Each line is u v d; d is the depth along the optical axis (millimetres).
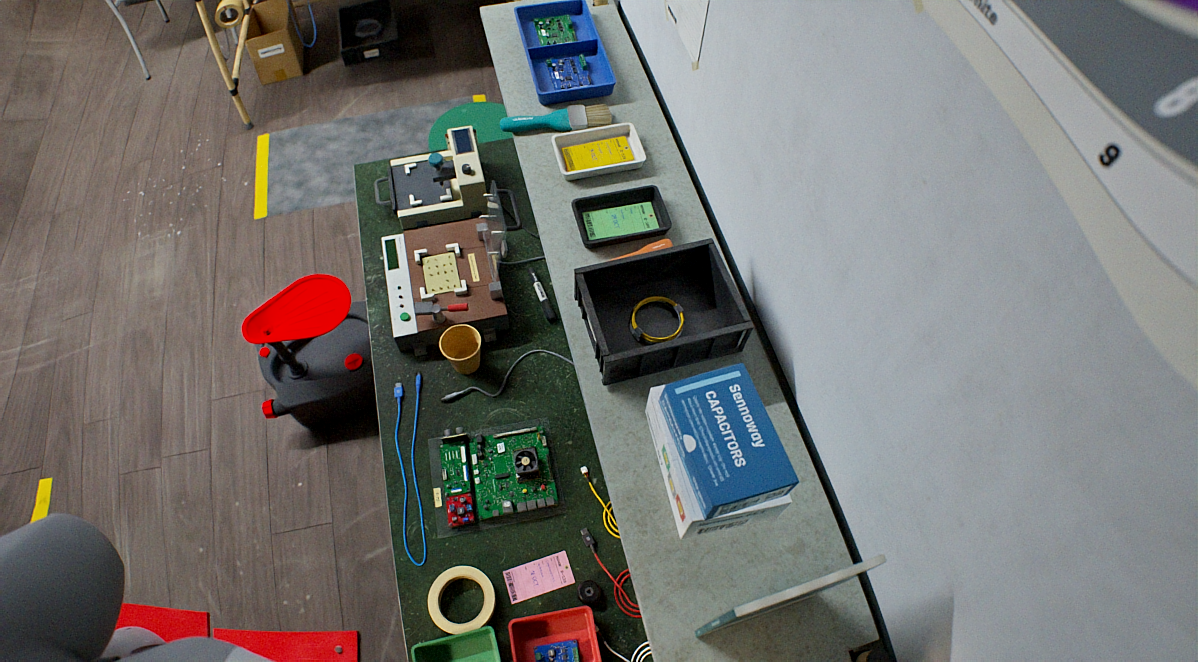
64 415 2023
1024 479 476
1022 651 480
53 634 432
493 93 2762
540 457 1198
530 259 1424
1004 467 502
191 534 1857
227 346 2168
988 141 450
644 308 940
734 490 696
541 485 1166
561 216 1032
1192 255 306
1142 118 314
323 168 2549
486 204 1459
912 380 619
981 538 544
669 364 896
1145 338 335
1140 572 368
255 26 2764
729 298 885
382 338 1333
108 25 3167
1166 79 305
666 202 1047
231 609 1757
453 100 2735
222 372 2121
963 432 554
